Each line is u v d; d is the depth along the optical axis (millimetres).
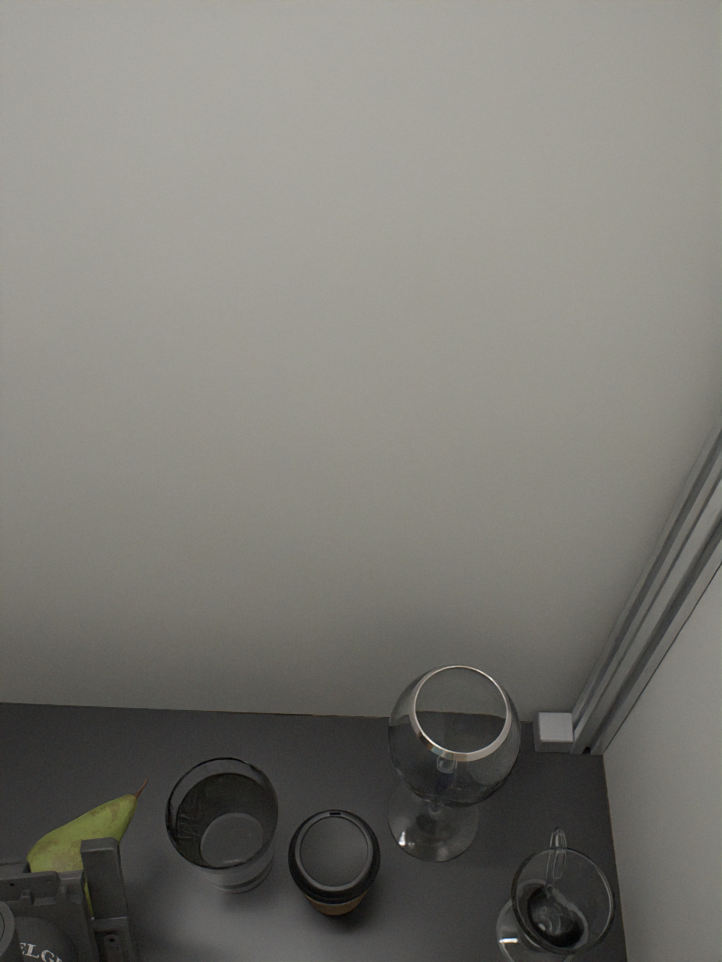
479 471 536
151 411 502
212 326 451
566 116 355
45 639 726
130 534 601
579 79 343
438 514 572
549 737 790
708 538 543
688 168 371
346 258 415
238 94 352
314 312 441
